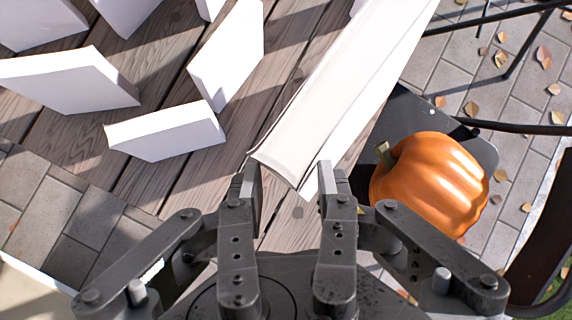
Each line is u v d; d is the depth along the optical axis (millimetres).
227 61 541
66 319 1103
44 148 660
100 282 126
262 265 131
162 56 687
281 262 132
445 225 768
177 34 693
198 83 530
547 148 1488
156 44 689
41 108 672
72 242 1350
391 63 207
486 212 1449
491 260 1432
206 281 127
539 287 690
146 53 686
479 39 1516
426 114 998
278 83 695
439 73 1492
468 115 1482
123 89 592
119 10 616
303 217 675
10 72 483
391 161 839
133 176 664
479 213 779
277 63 699
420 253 135
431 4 189
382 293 118
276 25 706
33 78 495
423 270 136
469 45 1510
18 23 603
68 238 1351
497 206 1454
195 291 123
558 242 725
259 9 522
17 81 498
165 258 140
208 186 670
